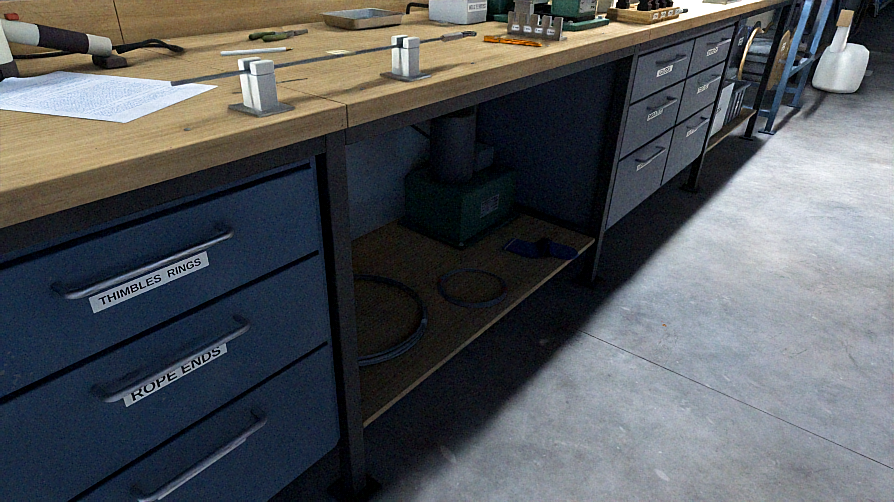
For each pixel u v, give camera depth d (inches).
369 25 57.03
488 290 66.30
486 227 79.11
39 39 34.97
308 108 31.37
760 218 104.74
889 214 108.17
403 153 85.10
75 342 26.10
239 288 32.92
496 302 63.92
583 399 62.15
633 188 84.24
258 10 54.82
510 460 54.61
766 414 61.04
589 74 72.78
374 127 36.47
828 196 115.03
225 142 27.14
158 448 31.96
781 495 52.11
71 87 33.53
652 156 81.81
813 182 121.60
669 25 69.23
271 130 28.97
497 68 43.15
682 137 96.12
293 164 33.04
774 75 157.31
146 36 47.66
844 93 196.95
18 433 25.44
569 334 72.26
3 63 33.36
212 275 30.78
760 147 141.47
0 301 23.10
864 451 56.98
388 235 77.50
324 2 60.46
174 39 48.75
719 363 68.21
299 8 58.31
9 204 21.00
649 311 77.31
